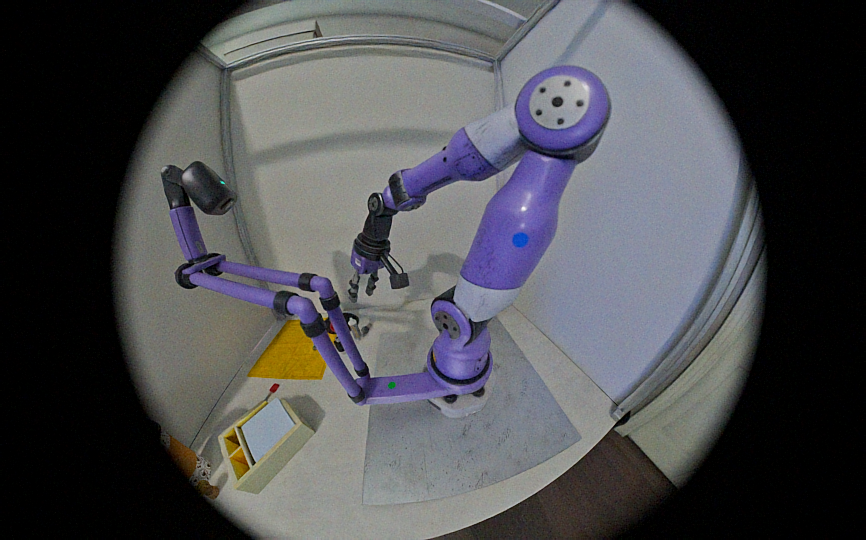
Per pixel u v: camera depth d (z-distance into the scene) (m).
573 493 0.336
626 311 0.204
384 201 0.222
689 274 0.105
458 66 0.342
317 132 0.332
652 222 0.151
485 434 0.204
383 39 0.248
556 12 0.121
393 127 0.388
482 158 0.117
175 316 0.131
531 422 0.209
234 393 0.202
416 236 0.536
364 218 0.469
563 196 0.314
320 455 0.160
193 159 0.154
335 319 0.174
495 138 0.101
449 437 0.204
